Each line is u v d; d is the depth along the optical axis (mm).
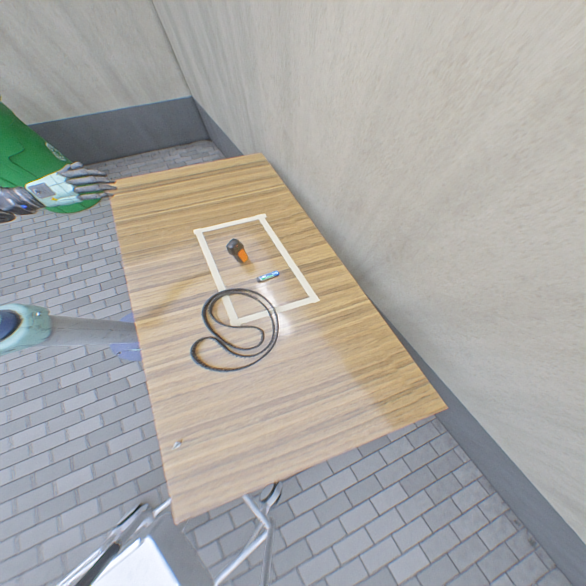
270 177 1043
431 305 697
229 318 724
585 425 471
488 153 350
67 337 850
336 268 816
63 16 1348
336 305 749
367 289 1054
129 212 933
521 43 263
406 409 610
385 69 414
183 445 568
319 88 586
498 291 470
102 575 453
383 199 614
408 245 632
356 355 675
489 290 488
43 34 1381
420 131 422
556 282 369
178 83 1860
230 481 537
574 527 706
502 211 379
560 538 817
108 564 447
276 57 667
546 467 659
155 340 690
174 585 455
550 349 443
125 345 1260
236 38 801
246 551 804
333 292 771
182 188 1003
